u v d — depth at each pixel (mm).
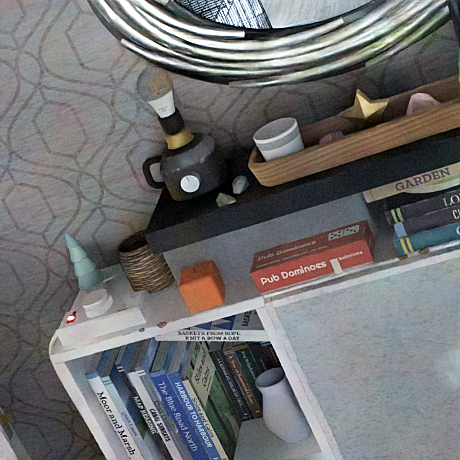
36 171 2311
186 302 2043
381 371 2005
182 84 2152
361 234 1929
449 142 1836
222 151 2202
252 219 1979
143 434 2260
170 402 2190
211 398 2227
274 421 2175
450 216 1861
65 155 2279
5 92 2240
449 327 1934
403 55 2036
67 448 2651
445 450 2057
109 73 2173
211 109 2164
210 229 2006
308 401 2091
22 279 2447
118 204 2308
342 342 1994
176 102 2173
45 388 2579
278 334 2011
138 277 2179
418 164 1865
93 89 2197
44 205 2346
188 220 2008
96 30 2137
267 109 2140
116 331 2130
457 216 1859
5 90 2238
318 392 2055
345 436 2090
